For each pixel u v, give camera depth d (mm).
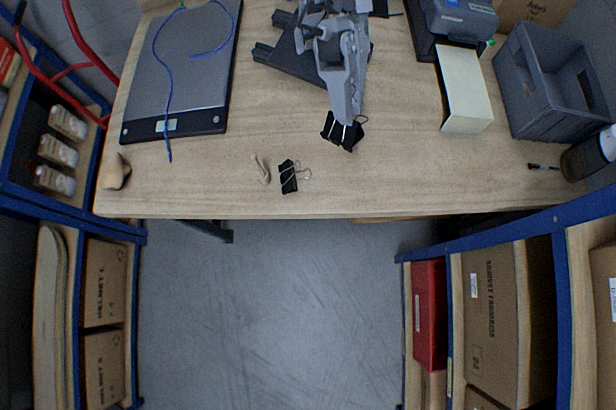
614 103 345
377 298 1271
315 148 507
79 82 846
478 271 600
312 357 1222
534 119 403
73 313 797
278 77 551
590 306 250
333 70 253
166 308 1311
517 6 467
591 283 258
